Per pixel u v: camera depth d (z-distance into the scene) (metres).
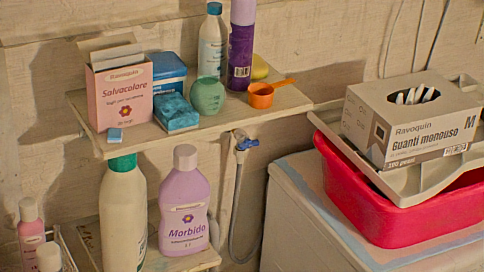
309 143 1.907
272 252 1.862
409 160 1.486
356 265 1.514
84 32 1.429
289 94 1.518
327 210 1.633
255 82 1.551
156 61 1.454
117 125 1.364
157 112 1.386
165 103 1.397
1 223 1.568
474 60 2.054
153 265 1.582
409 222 1.481
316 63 1.764
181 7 1.534
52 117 1.491
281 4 1.622
